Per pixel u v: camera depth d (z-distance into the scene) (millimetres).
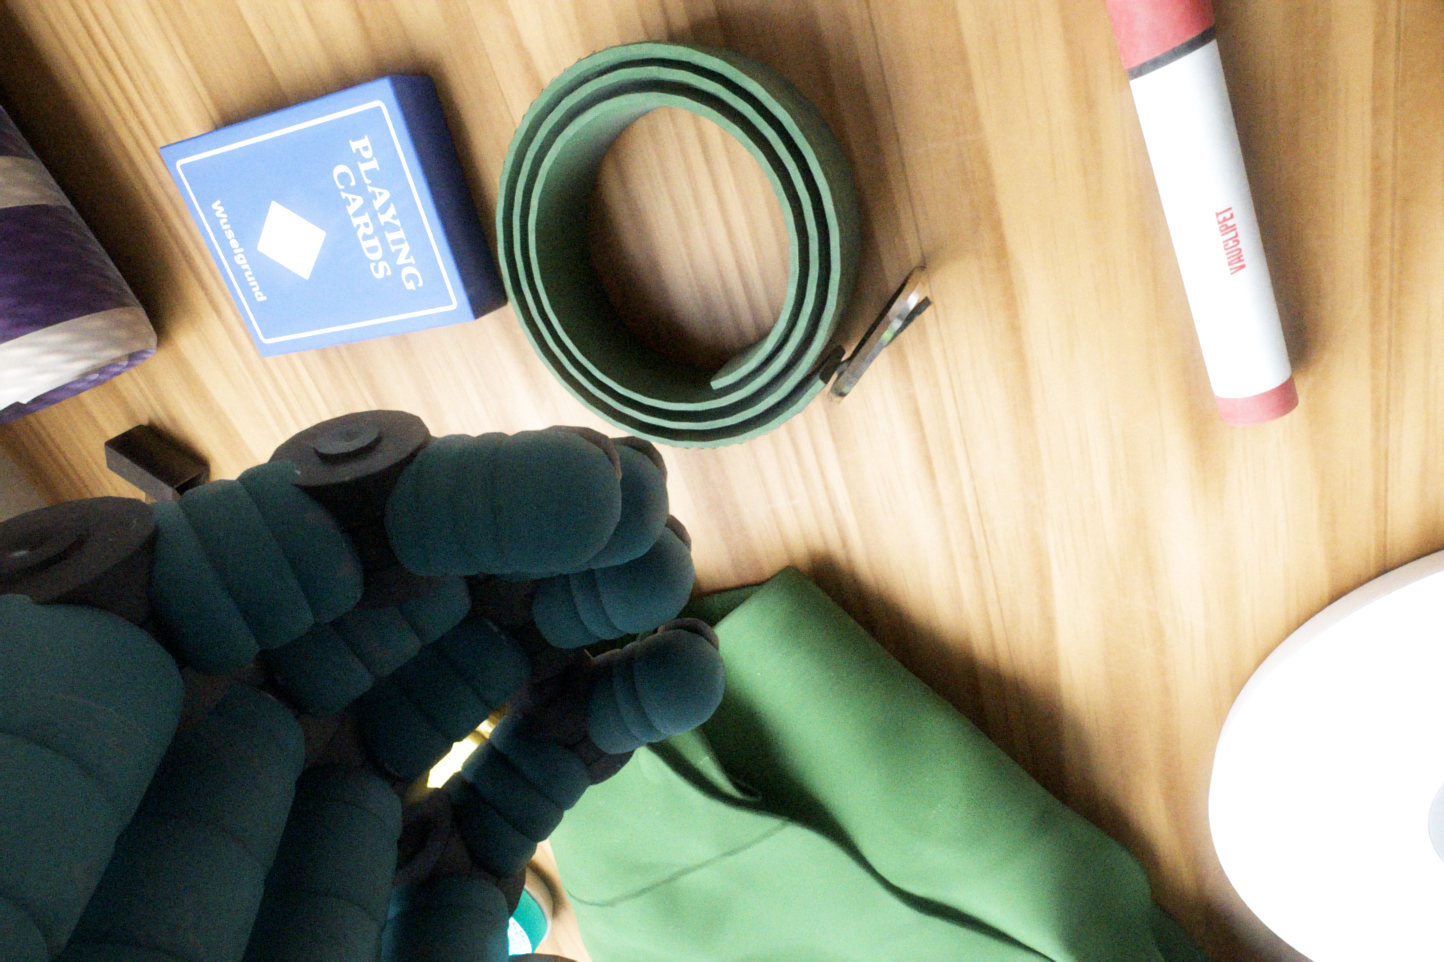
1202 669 239
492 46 209
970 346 212
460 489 59
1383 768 220
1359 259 179
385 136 209
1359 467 200
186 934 51
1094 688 253
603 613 93
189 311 282
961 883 242
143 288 283
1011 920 246
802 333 189
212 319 281
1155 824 273
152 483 307
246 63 230
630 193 217
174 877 53
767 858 257
